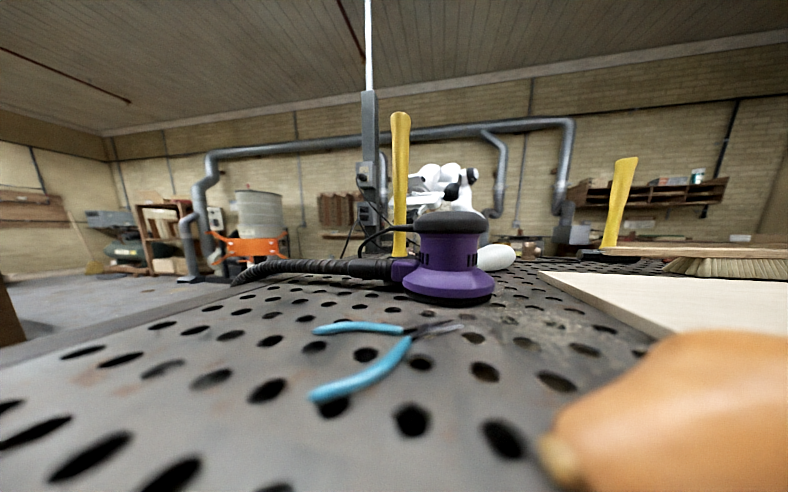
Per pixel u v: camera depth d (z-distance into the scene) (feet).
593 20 4.920
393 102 7.502
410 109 7.425
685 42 5.469
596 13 4.762
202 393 0.338
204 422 0.287
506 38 5.390
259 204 7.468
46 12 4.815
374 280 1.121
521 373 0.390
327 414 0.576
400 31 5.218
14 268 8.781
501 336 0.528
